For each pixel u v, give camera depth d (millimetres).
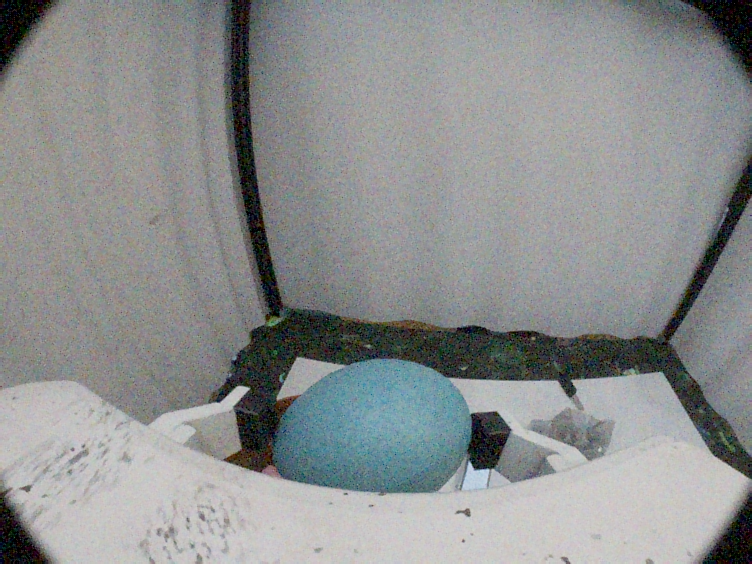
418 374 78
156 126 264
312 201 564
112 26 120
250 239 620
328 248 618
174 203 359
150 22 160
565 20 233
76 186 167
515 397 479
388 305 680
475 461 72
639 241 435
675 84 205
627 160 343
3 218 83
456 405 72
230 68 385
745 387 199
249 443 70
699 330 377
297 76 409
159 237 330
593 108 315
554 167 423
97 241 217
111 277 249
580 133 360
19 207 99
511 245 530
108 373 232
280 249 658
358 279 646
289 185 561
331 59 377
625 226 431
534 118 372
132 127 221
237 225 541
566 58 282
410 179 513
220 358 515
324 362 587
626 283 504
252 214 553
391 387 72
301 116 459
